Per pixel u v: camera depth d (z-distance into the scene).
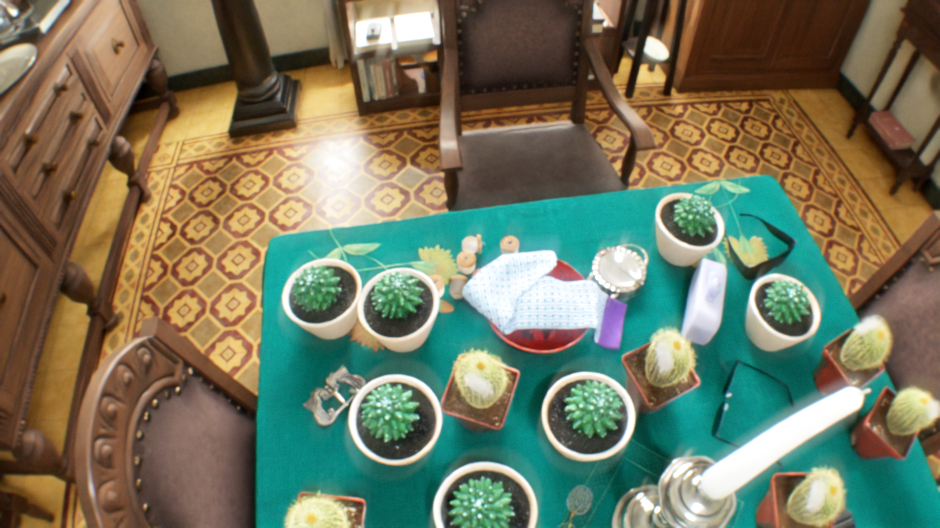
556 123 1.667
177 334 0.737
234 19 1.939
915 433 0.640
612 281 0.906
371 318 0.799
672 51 2.292
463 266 0.907
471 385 0.643
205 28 2.351
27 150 1.269
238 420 0.836
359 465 0.731
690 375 0.731
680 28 2.198
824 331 0.850
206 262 1.883
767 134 2.324
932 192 2.031
